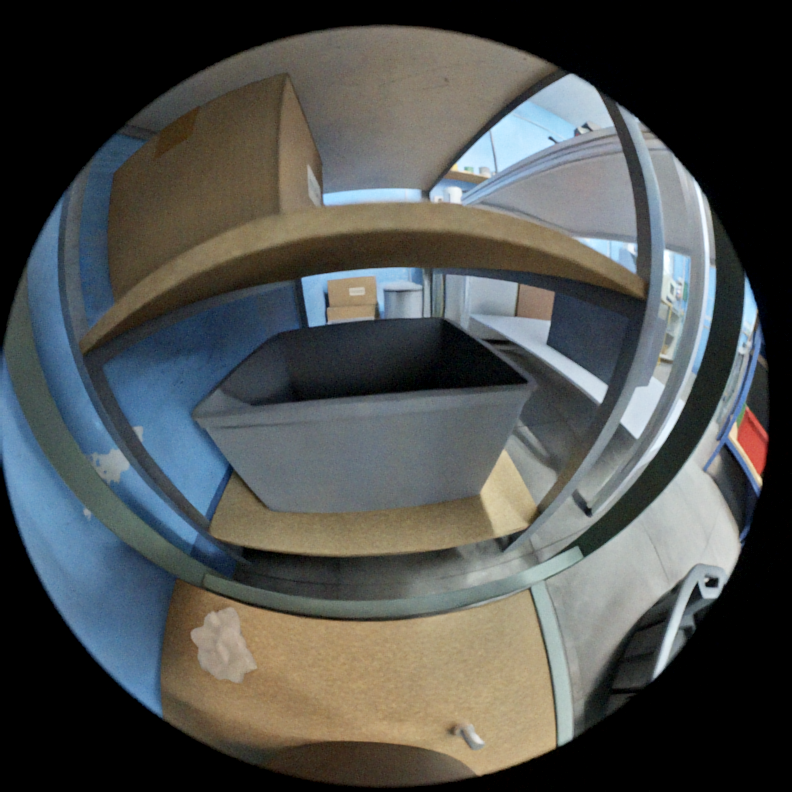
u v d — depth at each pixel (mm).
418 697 76
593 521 333
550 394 816
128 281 89
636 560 190
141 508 155
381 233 81
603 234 513
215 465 352
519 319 1069
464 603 182
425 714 54
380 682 96
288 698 63
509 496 324
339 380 532
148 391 201
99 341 78
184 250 97
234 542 266
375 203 67
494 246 96
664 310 1019
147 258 86
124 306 67
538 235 71
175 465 245
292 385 520
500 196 590
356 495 293
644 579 136
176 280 71
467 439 242
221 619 122
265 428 208
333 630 149
